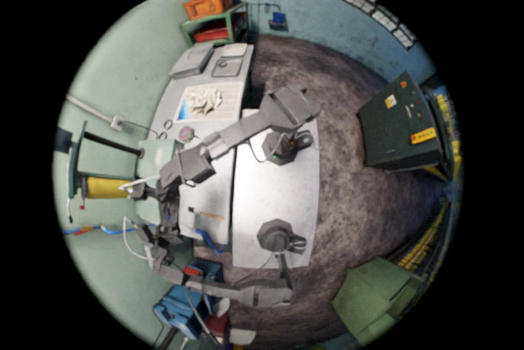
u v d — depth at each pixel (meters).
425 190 1.386
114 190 0.275
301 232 0.627
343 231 1.330
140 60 0.290
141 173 0.476
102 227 0.198
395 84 0.546
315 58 1.663
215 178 0.578
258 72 1.573
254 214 0.637
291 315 1.129
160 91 0.613
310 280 1.244
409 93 0.391
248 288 0.194
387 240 1.281
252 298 0.189
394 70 1.155
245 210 0.639
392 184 1.403
